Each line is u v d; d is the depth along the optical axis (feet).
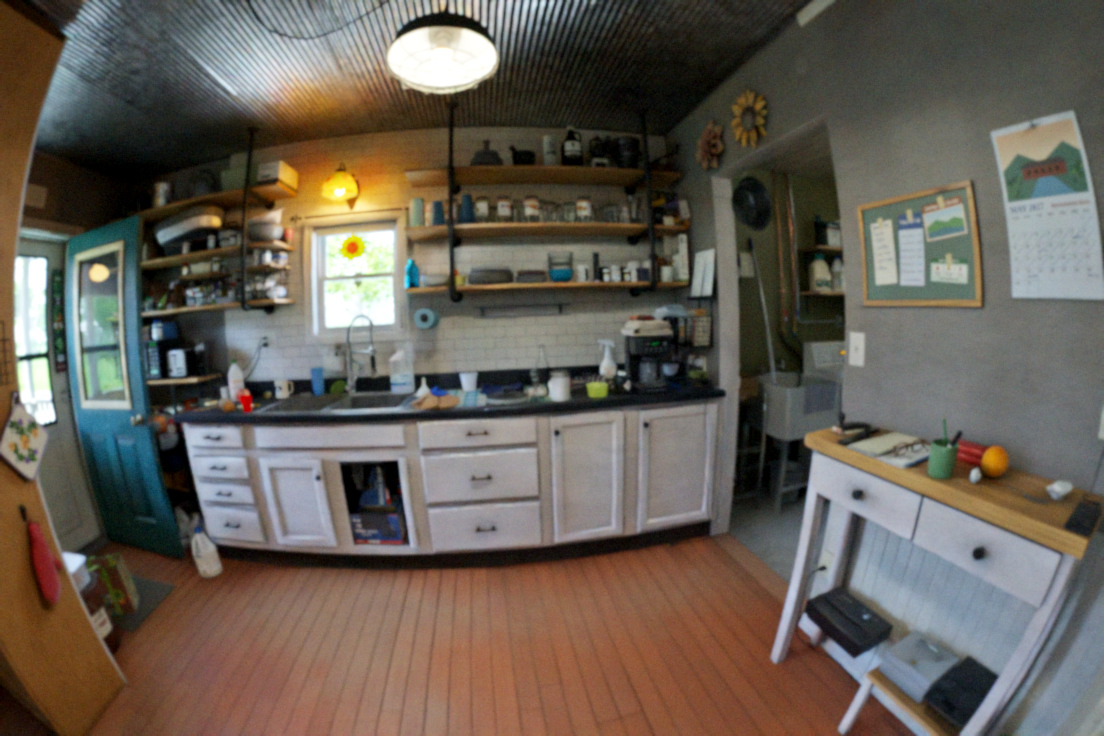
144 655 3.010
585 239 8.513
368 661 4.306
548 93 6.699
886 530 3.424
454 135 7.920
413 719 3.431
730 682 3.795
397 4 3.889
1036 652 1.123
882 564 3.389
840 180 3.979
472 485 6.476
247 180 6.321
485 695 3.922
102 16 1.867
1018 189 1.796
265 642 4.220
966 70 1.935
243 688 3.243
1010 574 1.386
